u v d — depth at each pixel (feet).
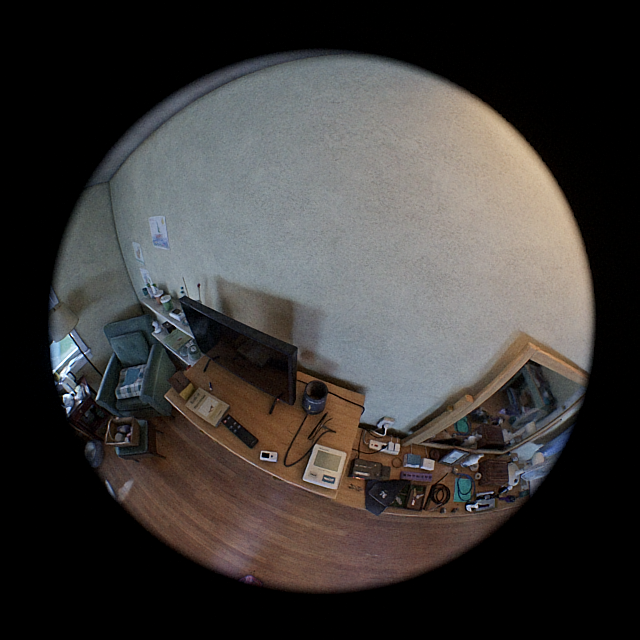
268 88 0.724
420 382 2.164
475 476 2.090
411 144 0.842
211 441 4.407
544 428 1.355
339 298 1.899
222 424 1.849
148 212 2.147
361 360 2.307
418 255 1.358
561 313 0.846
